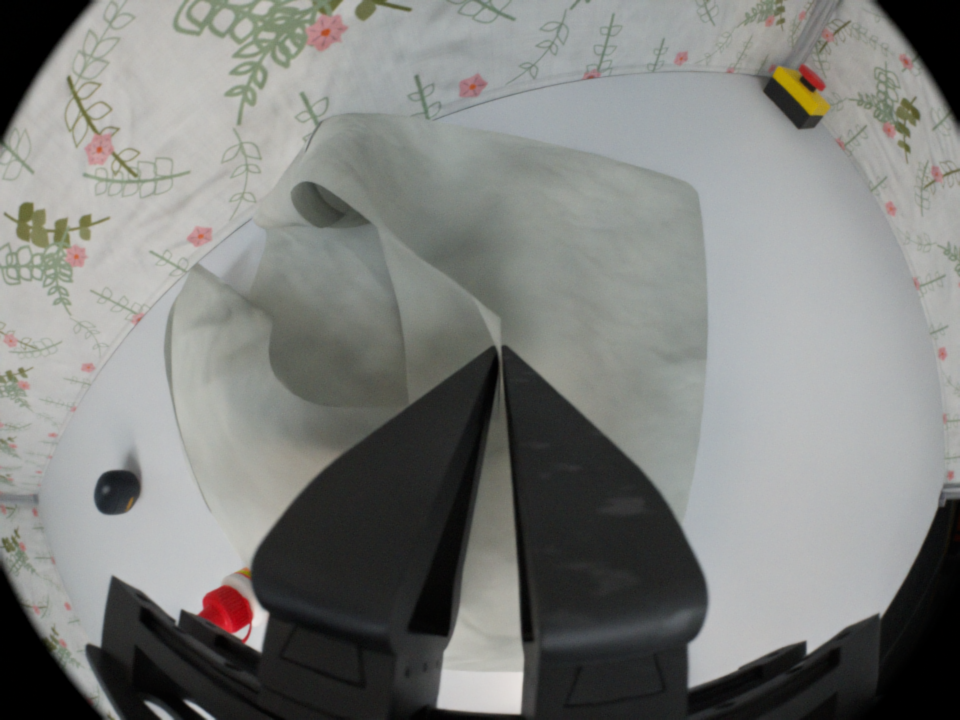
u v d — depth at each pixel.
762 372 0.169
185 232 0.175
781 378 0.167
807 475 0.152
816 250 0.184
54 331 0.113
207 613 0.086
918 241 0.138
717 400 0.168
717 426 0.165
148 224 0.143
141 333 0.199
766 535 0.147
